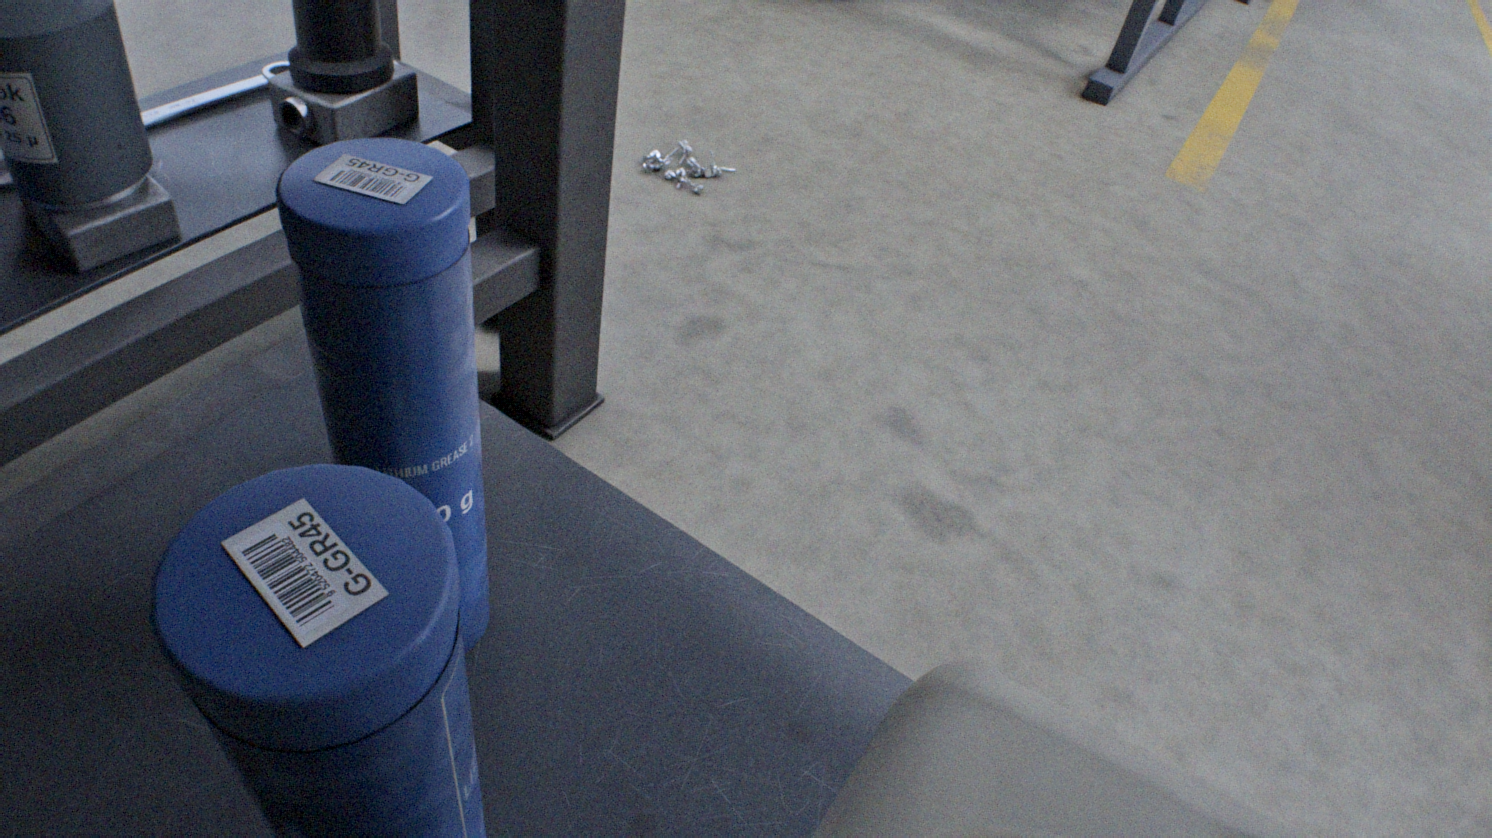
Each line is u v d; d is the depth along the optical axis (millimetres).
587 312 743
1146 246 1248
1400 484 953
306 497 173
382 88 709
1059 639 726
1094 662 715
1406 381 1116
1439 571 860
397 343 269
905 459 851
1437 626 803
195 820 335
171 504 440
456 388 299
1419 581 844
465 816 224
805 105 1396
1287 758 674
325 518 170
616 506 487
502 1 560
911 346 983
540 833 357
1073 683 697
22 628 376
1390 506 922
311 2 640
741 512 770
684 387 875
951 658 697
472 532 358
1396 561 860
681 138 1249
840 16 1731
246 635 150
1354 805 650
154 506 437
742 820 375
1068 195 1321
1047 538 807
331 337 267
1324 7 2748
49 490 438
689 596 453
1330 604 802
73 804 328
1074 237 1229
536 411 790
